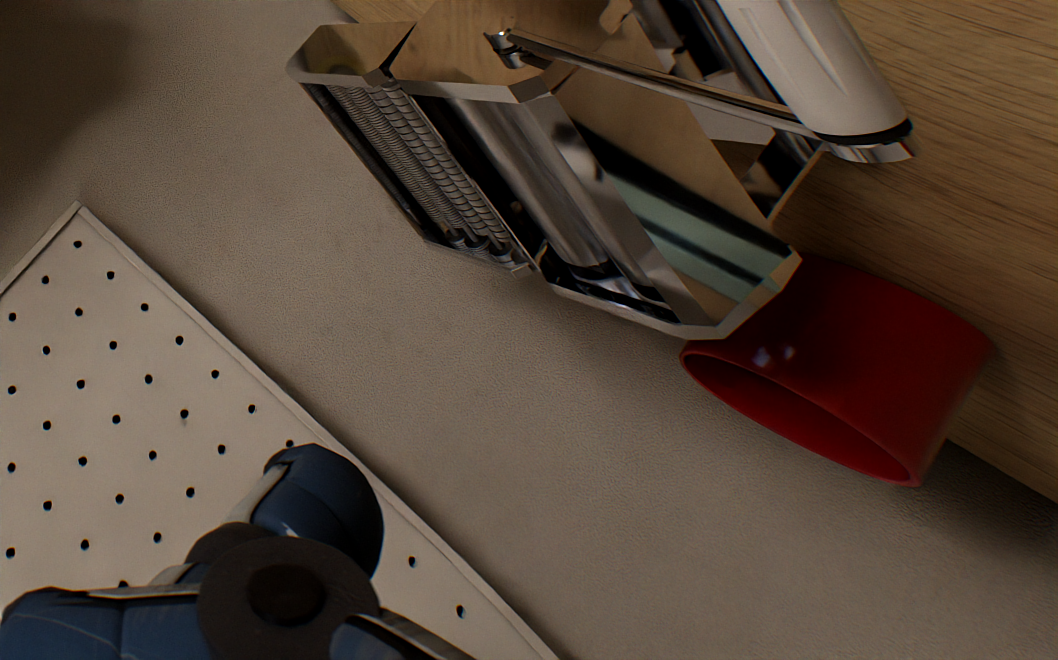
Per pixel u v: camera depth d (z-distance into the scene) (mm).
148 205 649
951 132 410
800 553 601
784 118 238
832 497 614
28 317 588
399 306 634
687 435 617
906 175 441
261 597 66
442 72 388
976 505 623
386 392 611
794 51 206
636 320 429
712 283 390
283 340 619
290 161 670
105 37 700
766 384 551
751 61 418
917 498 620
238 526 94
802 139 437
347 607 64
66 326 587
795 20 202
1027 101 384
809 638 586
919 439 482
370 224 656
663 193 371
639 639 573
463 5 424
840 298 505
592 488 599
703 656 575
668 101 363
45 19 702
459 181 481
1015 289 469
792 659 582
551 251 480
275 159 670
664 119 364
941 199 443
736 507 605
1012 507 626
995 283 472
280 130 680
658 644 574
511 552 580
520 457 601
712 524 599
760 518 604
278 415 576
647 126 361
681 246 380
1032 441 562
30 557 535
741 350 503
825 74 208
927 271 487
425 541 555
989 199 431
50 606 69
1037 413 539
